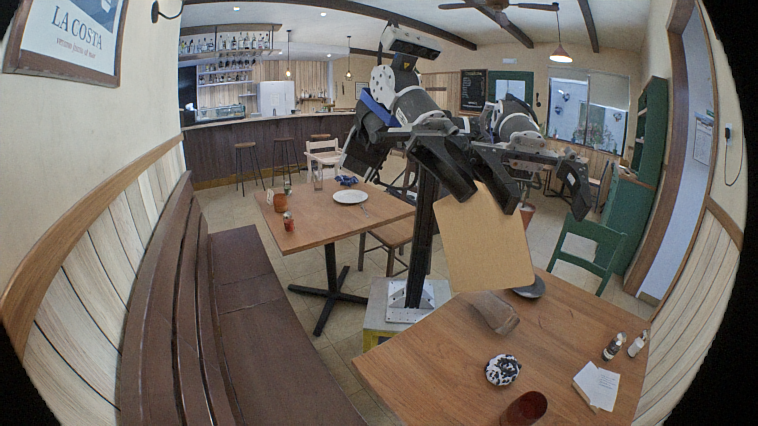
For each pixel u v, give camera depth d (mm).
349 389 872
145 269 397
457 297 598
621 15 1014
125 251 355
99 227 261
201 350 480
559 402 213
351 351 1105
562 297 506
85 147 232
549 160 233
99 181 285
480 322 498
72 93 167
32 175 78
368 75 7156
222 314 817
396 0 2587
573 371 268
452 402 304
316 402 509
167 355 300
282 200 1108
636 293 890
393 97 293
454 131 273
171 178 948
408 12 2997
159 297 408
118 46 299
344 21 3491
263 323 806
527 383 295
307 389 552
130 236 401
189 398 264
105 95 301
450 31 3680
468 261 247
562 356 322
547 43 2960
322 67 6286
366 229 1024
